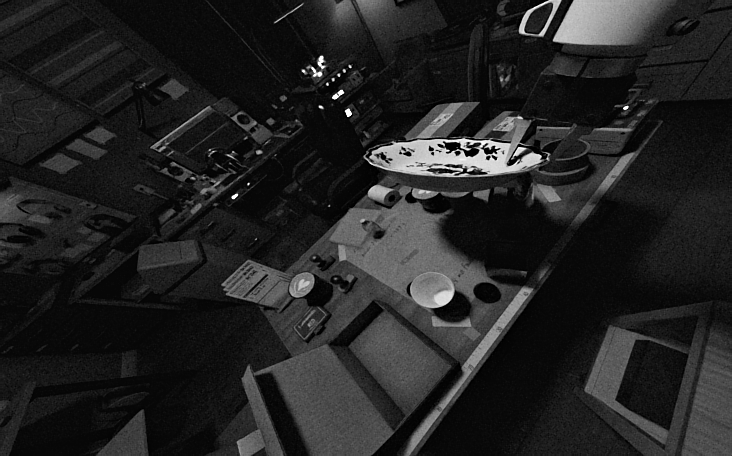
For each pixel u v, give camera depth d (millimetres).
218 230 1915
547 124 539
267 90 2137
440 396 388
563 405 858
